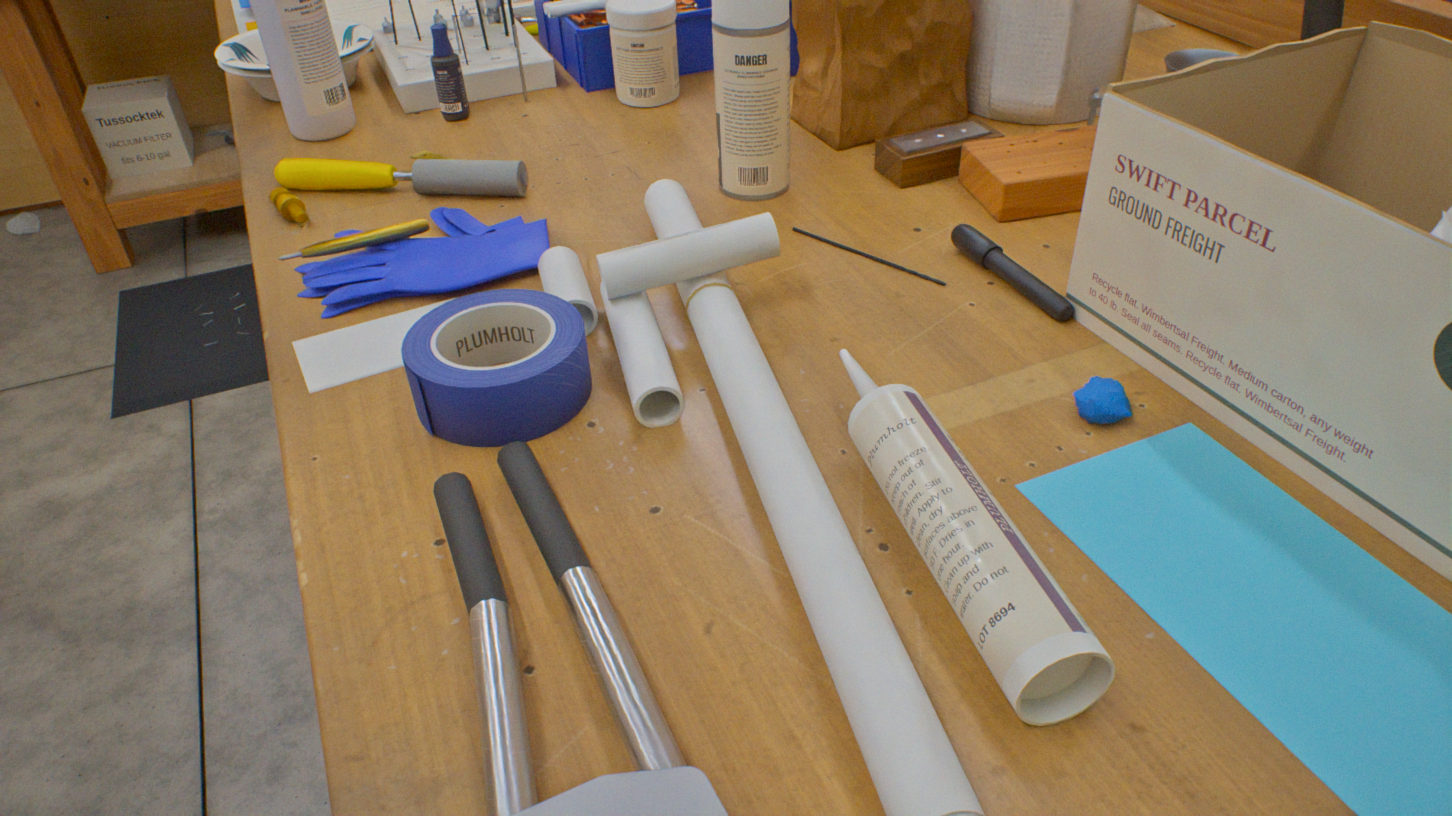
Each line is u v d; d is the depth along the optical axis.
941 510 0.546
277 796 1.510
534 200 0.961
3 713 1.646
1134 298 0.707
